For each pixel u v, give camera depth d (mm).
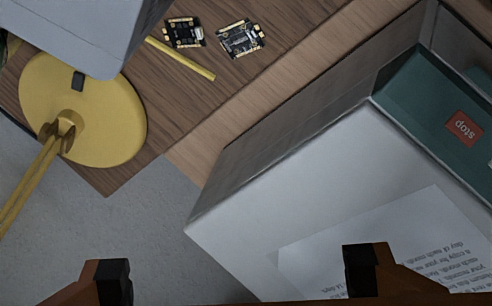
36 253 879
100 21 488
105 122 838
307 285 803
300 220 765
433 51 681
